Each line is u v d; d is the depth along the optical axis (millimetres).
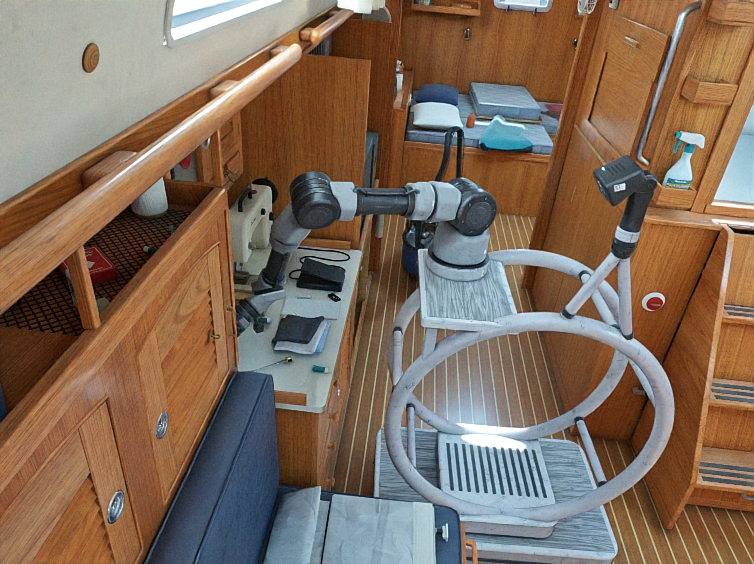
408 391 1532
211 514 1031
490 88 5199
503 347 3008
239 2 886
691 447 1978
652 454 1622
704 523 2150
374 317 3160
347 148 2057
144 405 889
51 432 647
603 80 2531
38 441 613
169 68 636
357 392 2630
